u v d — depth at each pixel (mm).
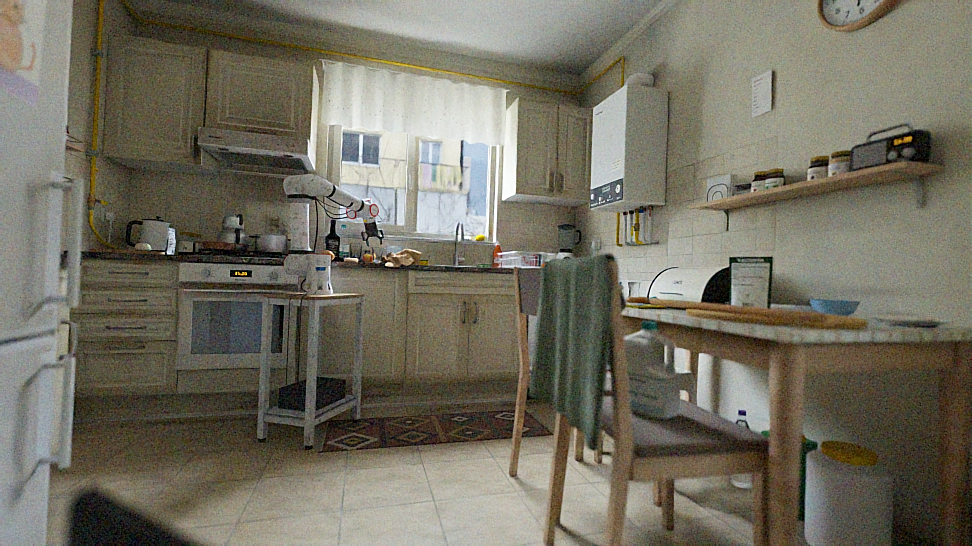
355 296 2380
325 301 2129
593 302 1063
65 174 2207
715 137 2232
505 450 2135
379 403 2749
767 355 1107
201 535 1377
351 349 2642
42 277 1112
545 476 1870
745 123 2057
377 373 2688
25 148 1041
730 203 1974
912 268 1408
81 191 1155
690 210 2386
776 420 1060
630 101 2510
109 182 2584
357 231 3275
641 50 2877
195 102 2629
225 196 2966
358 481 1768
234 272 2426
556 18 2916
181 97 2610
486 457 2045
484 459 2022
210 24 2945
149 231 2611
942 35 1356
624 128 2515
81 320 2264
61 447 1134
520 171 3219
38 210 1089
